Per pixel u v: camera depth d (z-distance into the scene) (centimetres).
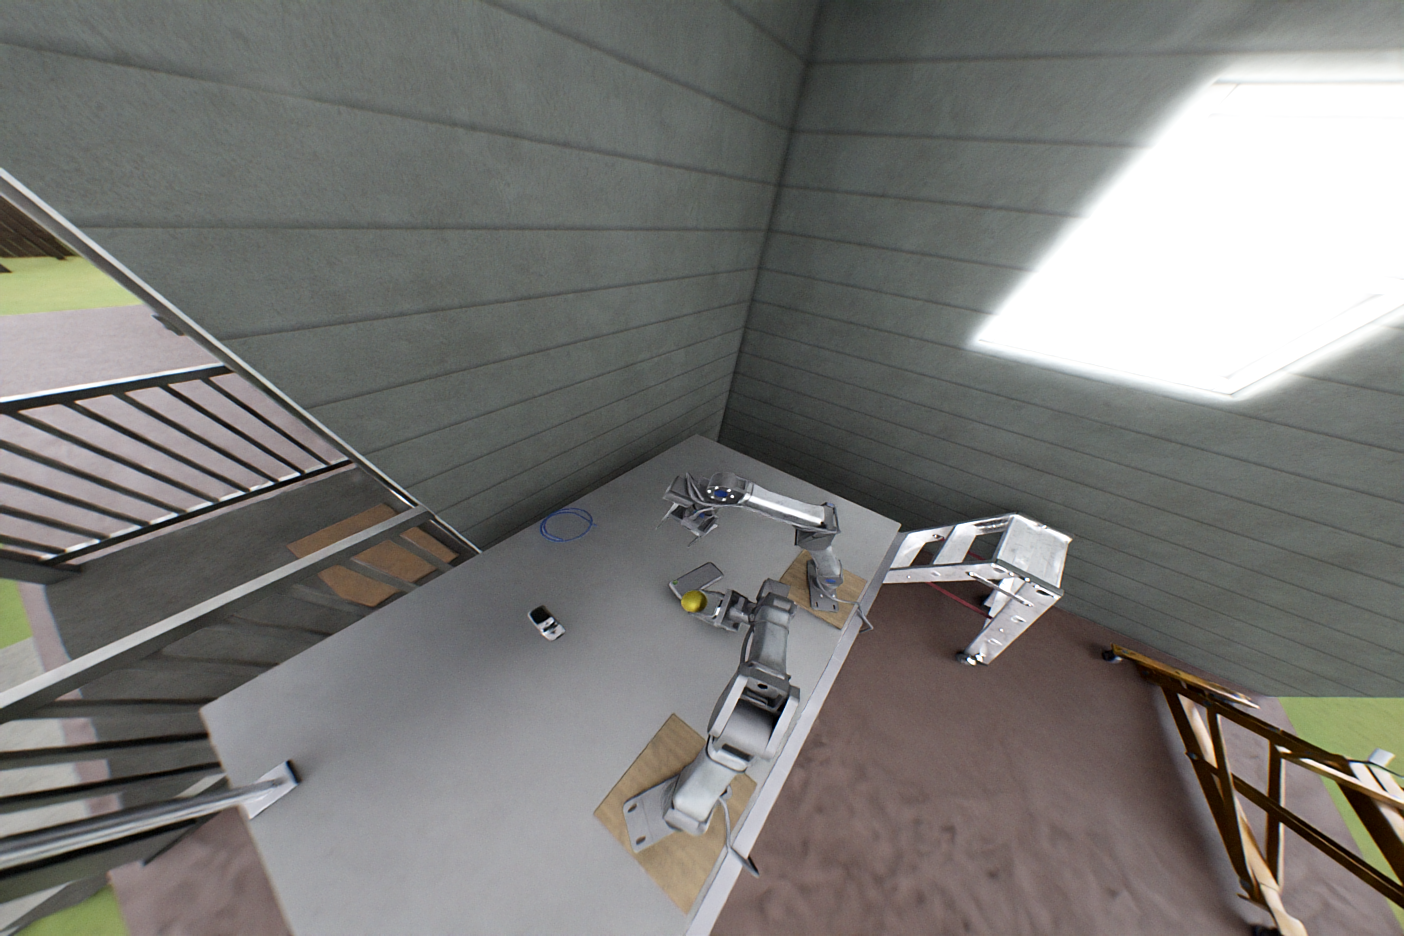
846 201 110.7
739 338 166.2
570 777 61.2
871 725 131.2
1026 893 101.6
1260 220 225.0
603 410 119.8
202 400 250.5
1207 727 142.0
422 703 67.5
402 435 72.8
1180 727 137.2
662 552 101.0
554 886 51.7
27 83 30.0
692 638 82.3
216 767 93.7
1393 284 74.6
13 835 68.7
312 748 61.0
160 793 100.6
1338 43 60.3
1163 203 239.5
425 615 80.6
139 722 112.1
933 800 115.9
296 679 68.6
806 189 113.9
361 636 75.8
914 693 141.5
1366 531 100.8
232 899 87.9
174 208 38.5
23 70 29.6
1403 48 58.1
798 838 106.0
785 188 116.7
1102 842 111.8
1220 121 184.2
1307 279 79.6
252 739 61.2
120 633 131.2
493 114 53.4
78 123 32.4
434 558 107.4
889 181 102.2
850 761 122.0
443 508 92.9
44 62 30.0
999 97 82.2
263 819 54.1
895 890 99.6
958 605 176.2
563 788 60.1
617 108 66.0
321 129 42.6
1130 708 144.9
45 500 173.4
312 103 41.0
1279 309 174.1
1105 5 68.4
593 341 97.1
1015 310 110.2
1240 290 240.7
